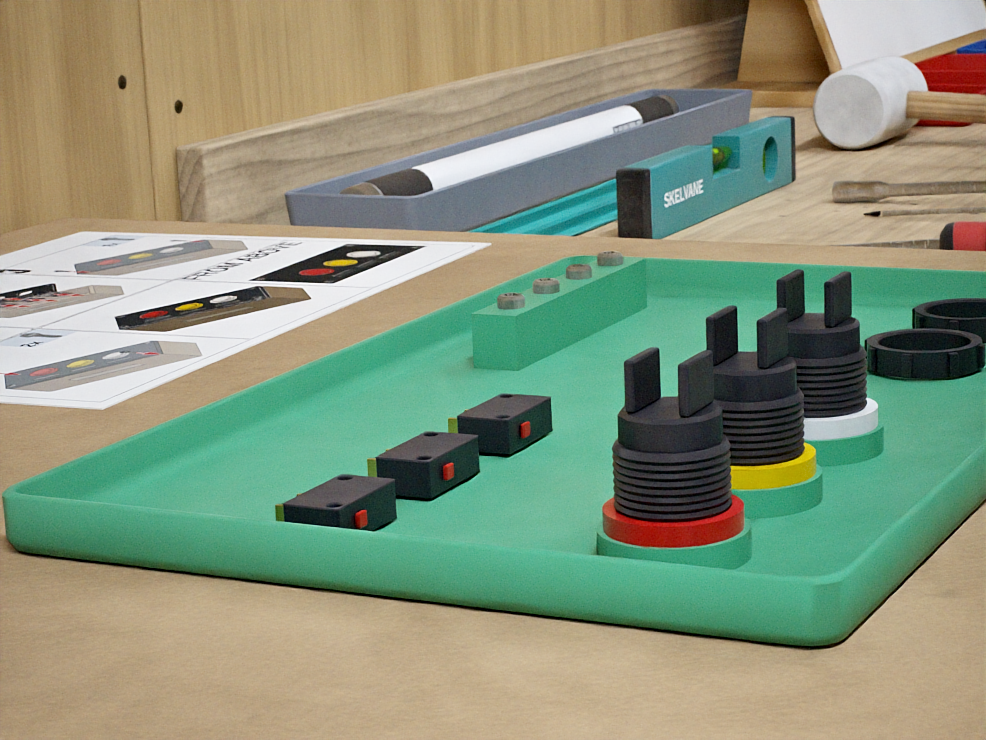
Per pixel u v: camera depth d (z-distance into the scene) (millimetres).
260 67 1284
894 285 804
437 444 603
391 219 1212
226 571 542
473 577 510
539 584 502
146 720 457
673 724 442
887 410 660
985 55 1881
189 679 479
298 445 653
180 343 812
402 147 1396
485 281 903
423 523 572
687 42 1786
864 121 1499
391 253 973
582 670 473
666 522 521
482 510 580
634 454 521
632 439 522
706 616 485
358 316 847
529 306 742
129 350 804
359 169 1352
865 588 487
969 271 792
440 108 1436
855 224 1231
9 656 498
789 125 1376
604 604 496
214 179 1219
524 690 464
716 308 815
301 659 488
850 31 1794
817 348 604
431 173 1315
